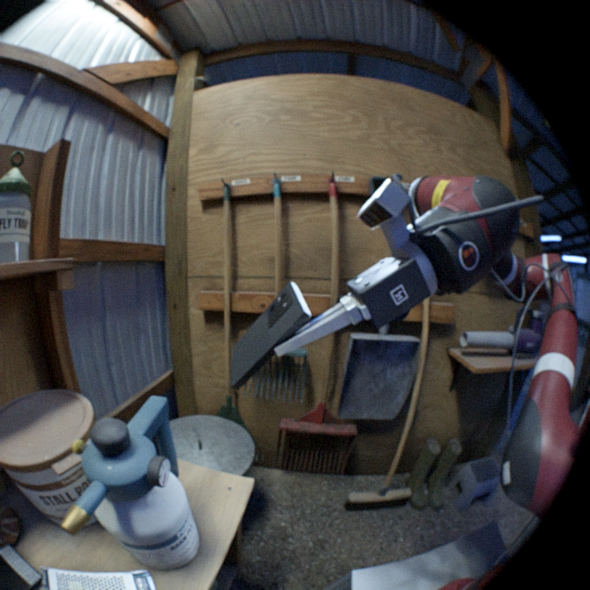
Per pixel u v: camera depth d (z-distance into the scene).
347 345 1.005
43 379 0.438
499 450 0.708
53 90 0.334
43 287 0.336
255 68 1.145
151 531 0.153
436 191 0.187
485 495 0.460
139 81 0.710
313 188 0.874
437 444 0.822
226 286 1.045
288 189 0.908
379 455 1.046
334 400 1.075
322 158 0.858
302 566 0.576
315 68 1.041
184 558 0.187
